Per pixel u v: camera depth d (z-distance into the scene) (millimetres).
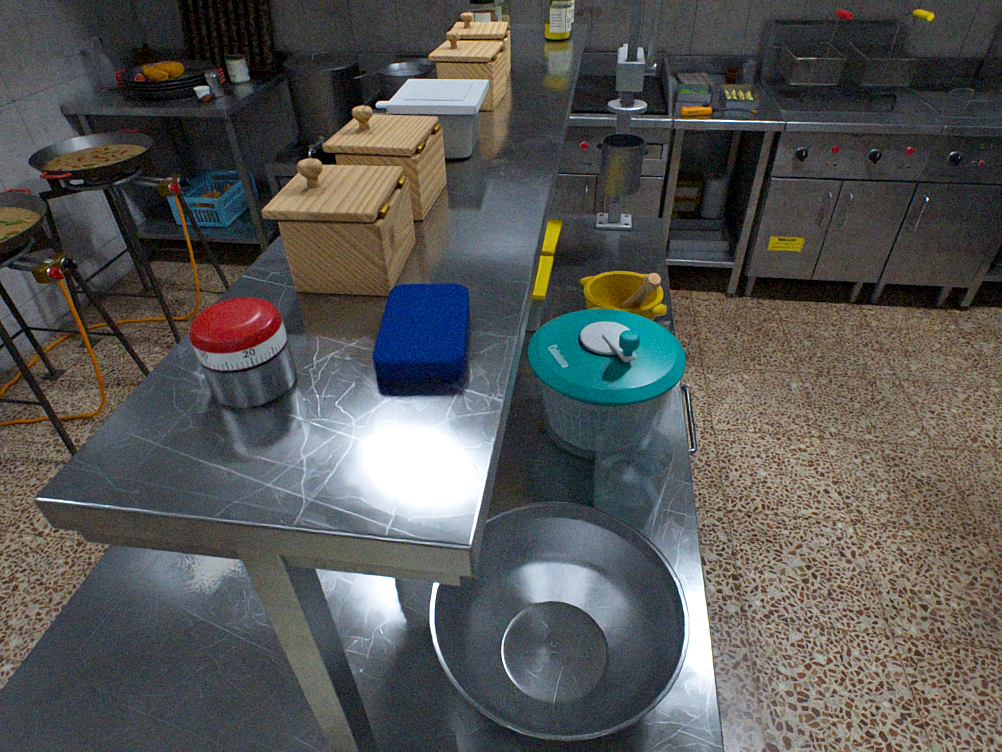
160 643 844
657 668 744
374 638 843
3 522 2150
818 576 1921
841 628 1789
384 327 494
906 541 2013
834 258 2919
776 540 2026
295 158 3812
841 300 3131
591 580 874
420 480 396
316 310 554
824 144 2627
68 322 3122
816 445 2354
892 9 2925
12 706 783
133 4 3395
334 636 499
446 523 369
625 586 849
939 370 2685
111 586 914
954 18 2912
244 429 436
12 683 806
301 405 455
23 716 774
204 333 422
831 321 2989
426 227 680
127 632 857
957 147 2561
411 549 364
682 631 731
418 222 690
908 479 2215
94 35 3159
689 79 3056
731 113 2666
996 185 2625
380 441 424
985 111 2583
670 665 720
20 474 2323
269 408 453
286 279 598
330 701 522
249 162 3872
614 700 749
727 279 3313
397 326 495
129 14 3379
